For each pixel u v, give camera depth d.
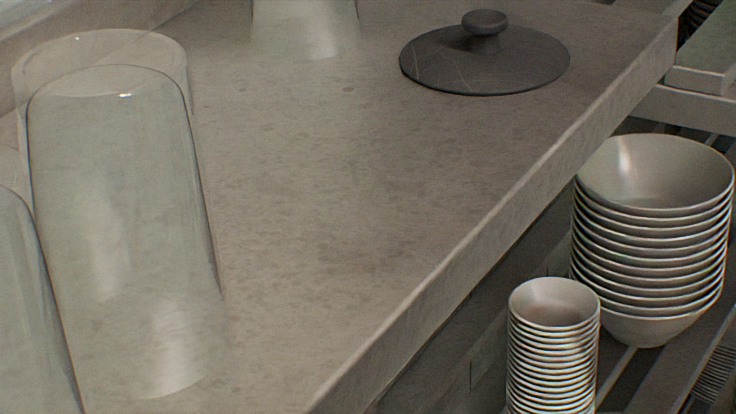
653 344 1.278
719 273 1.240
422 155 0.662
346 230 0.604
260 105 0.715
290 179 0.646
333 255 0.587
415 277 0.570
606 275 1.219
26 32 0.713
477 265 0.610
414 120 0.694
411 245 0.592
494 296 1.361
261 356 0.527
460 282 0.598
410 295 0.559
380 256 0.585
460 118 0.694
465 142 0.672
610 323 1.250
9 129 0.701
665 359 1.264
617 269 1.208
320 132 0.686
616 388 1.884
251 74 0.748
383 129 0.687
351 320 0.545
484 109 0.702
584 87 0.721
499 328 1.497
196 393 0.508
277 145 0.676
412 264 0.579
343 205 0.623
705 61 0.851
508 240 0.637
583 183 1.203
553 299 1.155
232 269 0.580
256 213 0.620
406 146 0.670
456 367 1.267
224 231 0.607
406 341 0.561
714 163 1.242
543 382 1.123
